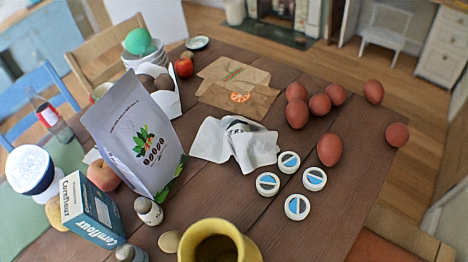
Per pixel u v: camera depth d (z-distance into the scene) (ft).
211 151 1.833
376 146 1.745
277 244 1.354
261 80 2.391
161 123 1.447
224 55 2.803
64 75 8.003
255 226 1.442
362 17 7.284
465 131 3.501
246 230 1.431
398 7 5.649
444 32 4.647
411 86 5.786
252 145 1.658
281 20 8.915
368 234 2.111
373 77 6.136
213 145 1.871
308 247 1.322
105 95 1.122
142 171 1.349
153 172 1.446
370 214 2.336
